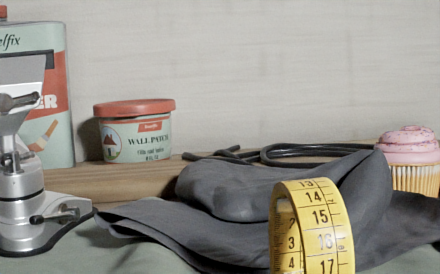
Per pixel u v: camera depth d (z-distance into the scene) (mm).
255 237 411
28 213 434
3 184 428
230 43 819
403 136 483
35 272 377
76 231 468
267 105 836
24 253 407
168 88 815
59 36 691
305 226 254
